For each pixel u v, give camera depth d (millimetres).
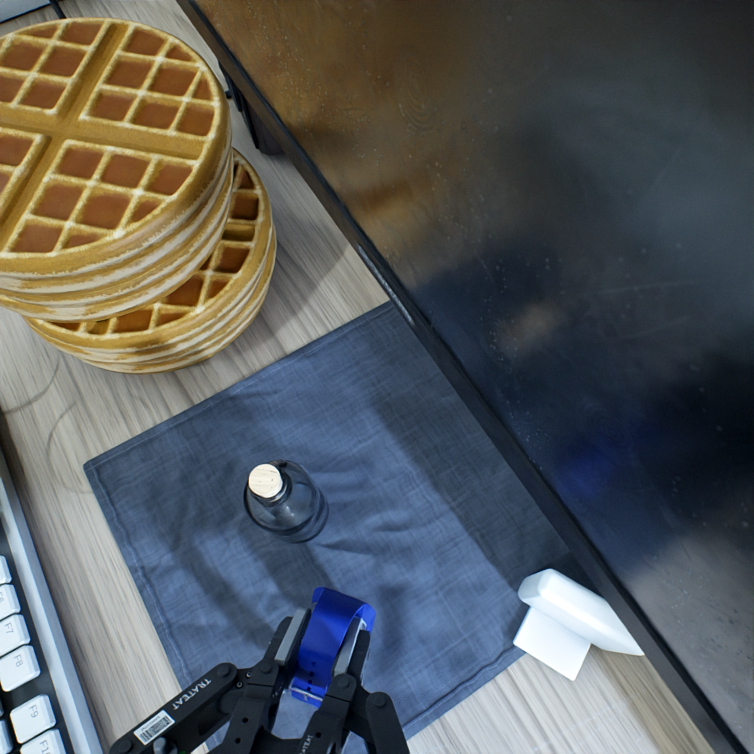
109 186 300
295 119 213
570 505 169
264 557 372
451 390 414
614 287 96
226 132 320
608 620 295
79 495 389
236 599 362
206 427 405
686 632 143
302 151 228
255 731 241
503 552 372
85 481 392
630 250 88
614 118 77
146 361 381
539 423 157
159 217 293
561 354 125
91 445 402
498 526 378
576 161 88
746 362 79
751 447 87
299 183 486
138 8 568
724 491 99
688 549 120
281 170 491
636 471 123
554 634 349
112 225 292
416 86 120
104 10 567
